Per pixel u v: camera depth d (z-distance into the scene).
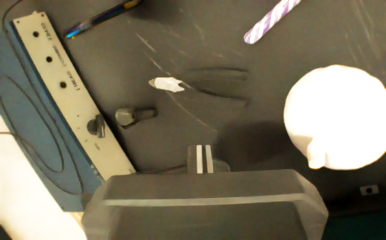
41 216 0.588
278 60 0.327
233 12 0.324
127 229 0.135
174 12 0.355
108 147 0.469
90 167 0.438
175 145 0.446
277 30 0.312
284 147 0.370
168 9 0.357
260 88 0.351
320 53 0.303
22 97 0.443
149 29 0.380
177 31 0.365
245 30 0.328
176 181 0.164
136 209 0.148
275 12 0.293
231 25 0.332
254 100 0.361
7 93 0.460
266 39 0.322
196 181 0.163
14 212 0.547
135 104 0.446
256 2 0.309
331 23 0.284
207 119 0.402
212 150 0.421
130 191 0.157
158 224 0.138
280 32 0.312
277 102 0.349
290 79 0.330
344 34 0.283
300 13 0.294
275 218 0.139
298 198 0.149
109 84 0.452
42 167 0.506
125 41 0.405
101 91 0.466
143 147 0.478
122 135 0.488
